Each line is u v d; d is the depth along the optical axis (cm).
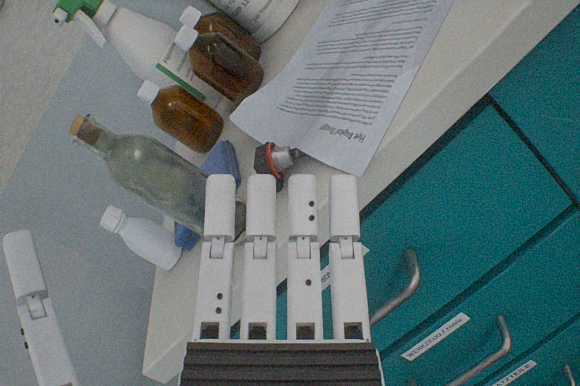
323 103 46.6
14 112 88.7
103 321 104.5
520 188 41.9
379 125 37.7
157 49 67.9
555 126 38.4
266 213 24.3
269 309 21.8
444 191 41.5
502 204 42.9
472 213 43.2
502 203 42.8
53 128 91.5
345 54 47.8
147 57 67.4
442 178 40.7
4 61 82.6
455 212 43.0
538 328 54.7
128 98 89.4
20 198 100.4
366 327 21.3
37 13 78.3
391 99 38.1
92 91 87.9
